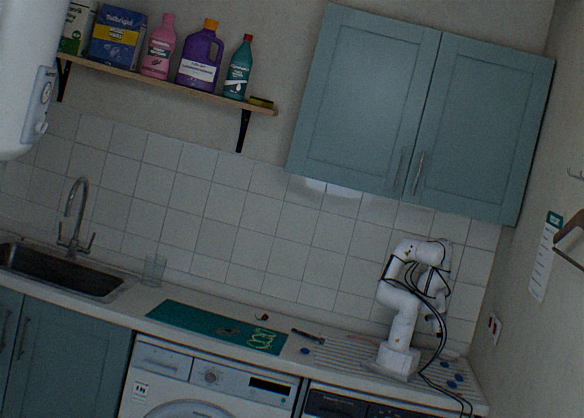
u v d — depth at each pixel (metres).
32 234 3.291
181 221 3.318
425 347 3.243
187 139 3.371
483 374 2.889
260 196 3.332
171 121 3.379
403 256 2.956
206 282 3.273
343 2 3.440
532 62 3.111
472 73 3.114
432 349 3.242
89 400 2.660
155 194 3.331
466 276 3.294
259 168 3.346
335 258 3.303
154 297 2.993
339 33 3.130
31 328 2.682
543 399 2.130
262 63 3.409
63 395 2.661
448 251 2.984
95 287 3.115
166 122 3.379
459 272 3.296
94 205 3.326
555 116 2.935
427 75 3.104
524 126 3.082
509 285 2.912
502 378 2.616
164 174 3.342
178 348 2.711
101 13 3.276
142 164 3.346
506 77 3.112
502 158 3.076
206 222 3.319
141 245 3.305
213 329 2.786
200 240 3.309
